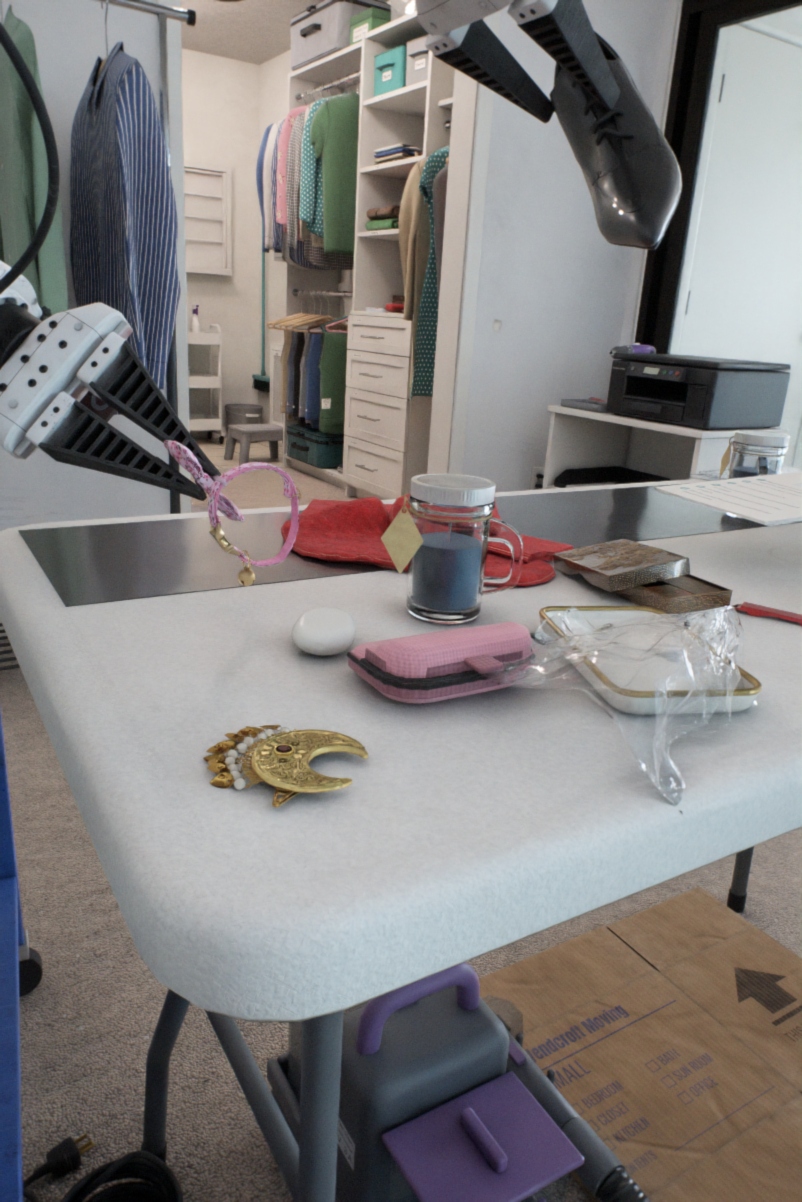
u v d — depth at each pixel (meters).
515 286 2.986
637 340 3.280
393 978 0.313
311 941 0.291
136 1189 0.903
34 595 0.588
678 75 2.981
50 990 1.210
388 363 3.985
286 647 0.526
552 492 1.058
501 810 0.365
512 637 0.469
